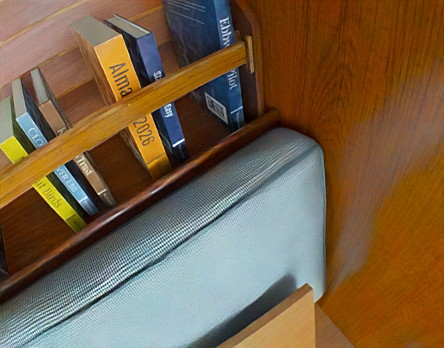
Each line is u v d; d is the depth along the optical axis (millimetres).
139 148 403
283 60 381
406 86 236
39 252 409
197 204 348
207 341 425
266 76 438
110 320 298
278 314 399
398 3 197
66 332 276
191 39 443
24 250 415
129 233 338
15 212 471
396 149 284
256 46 375
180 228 325
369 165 335
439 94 207
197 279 338
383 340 492
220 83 443
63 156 316
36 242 422
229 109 465
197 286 343
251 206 348
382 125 287
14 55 386
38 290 303
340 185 410
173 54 543
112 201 437
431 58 198
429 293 322
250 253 372
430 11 175
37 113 371
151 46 332
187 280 330
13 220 460
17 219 460
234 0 351
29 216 460
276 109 455
